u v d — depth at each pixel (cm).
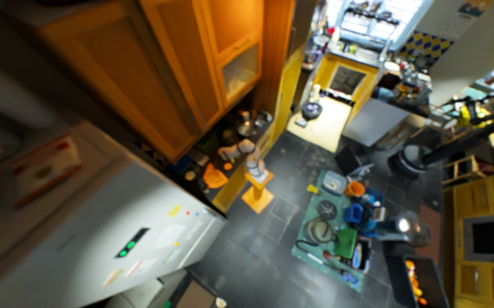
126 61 52.2
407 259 188.4
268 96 162.4
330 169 251.8
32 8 40.5
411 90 216.8
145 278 84.4
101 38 43.9
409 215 168.4
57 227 35.2
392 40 241.5
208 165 147.7
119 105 56.5
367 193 227.5
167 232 81.1
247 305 165.7
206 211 107.1
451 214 207.6
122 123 80.6
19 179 38.9
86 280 49.3
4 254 32.0
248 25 95.0
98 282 54.6
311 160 259.8
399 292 163.5
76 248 41.3
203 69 82.0
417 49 239.2
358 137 274.6
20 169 40.3
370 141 267.1
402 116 208.4
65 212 36.5
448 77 245.0
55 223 35.2
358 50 273.9
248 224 207.8
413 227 161.2
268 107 175.4
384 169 253.5
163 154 87.3
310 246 195.5
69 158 42.5
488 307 127.7
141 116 65.8
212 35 76.1
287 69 139.6
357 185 220.0
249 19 93.3
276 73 136.1
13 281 31.3
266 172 142.3
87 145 46.4
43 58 55.9
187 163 135.2
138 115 64.5
